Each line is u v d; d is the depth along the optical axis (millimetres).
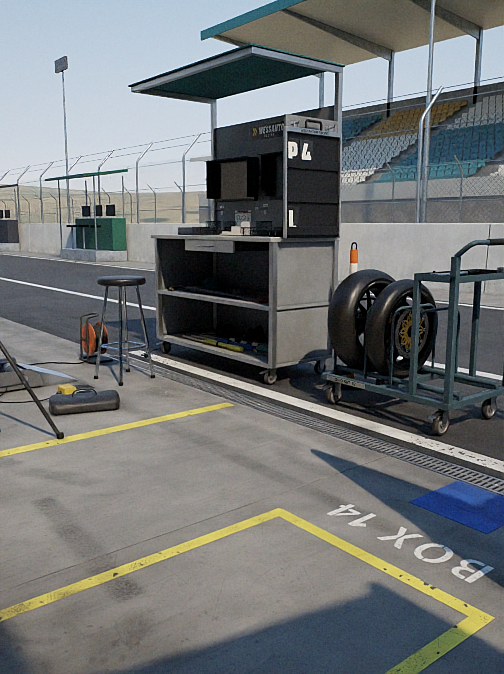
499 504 2487
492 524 2320
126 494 2572
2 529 2273
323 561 2064
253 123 5064
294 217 4149
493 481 2705
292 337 4363
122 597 1861
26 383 3189
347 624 1738
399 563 2053
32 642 1659
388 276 3897
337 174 4360
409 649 1636
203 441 3205
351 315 3690
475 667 1570
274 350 4251
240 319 5459
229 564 2044
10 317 7465
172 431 3359
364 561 2065
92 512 2410
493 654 1618
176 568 2019
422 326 3873
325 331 4563
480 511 2425
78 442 3185
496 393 3482
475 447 3131
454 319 3130
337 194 4383
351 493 2589
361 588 1911
